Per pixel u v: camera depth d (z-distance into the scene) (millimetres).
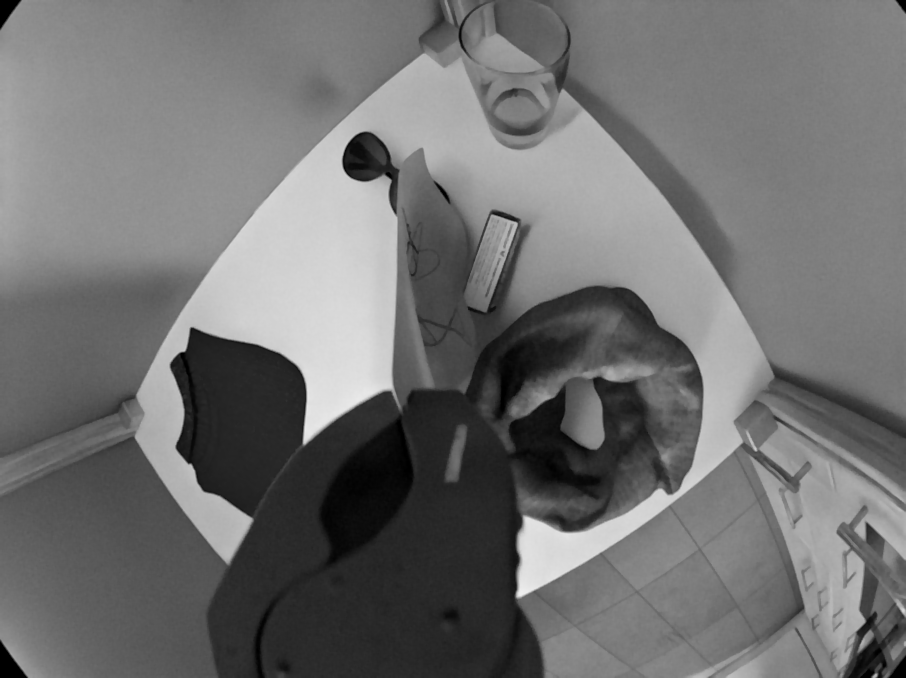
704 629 1188
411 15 303
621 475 328
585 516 337
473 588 64
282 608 58
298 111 336
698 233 347
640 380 318
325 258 425
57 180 148
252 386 454
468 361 365
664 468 324
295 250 430
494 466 94
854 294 155
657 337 294
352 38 288
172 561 432
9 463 206
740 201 238
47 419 295
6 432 201
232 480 482
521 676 54
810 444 261
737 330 365
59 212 170
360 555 71
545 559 431
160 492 506
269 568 67
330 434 111
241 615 55
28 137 90
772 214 208
